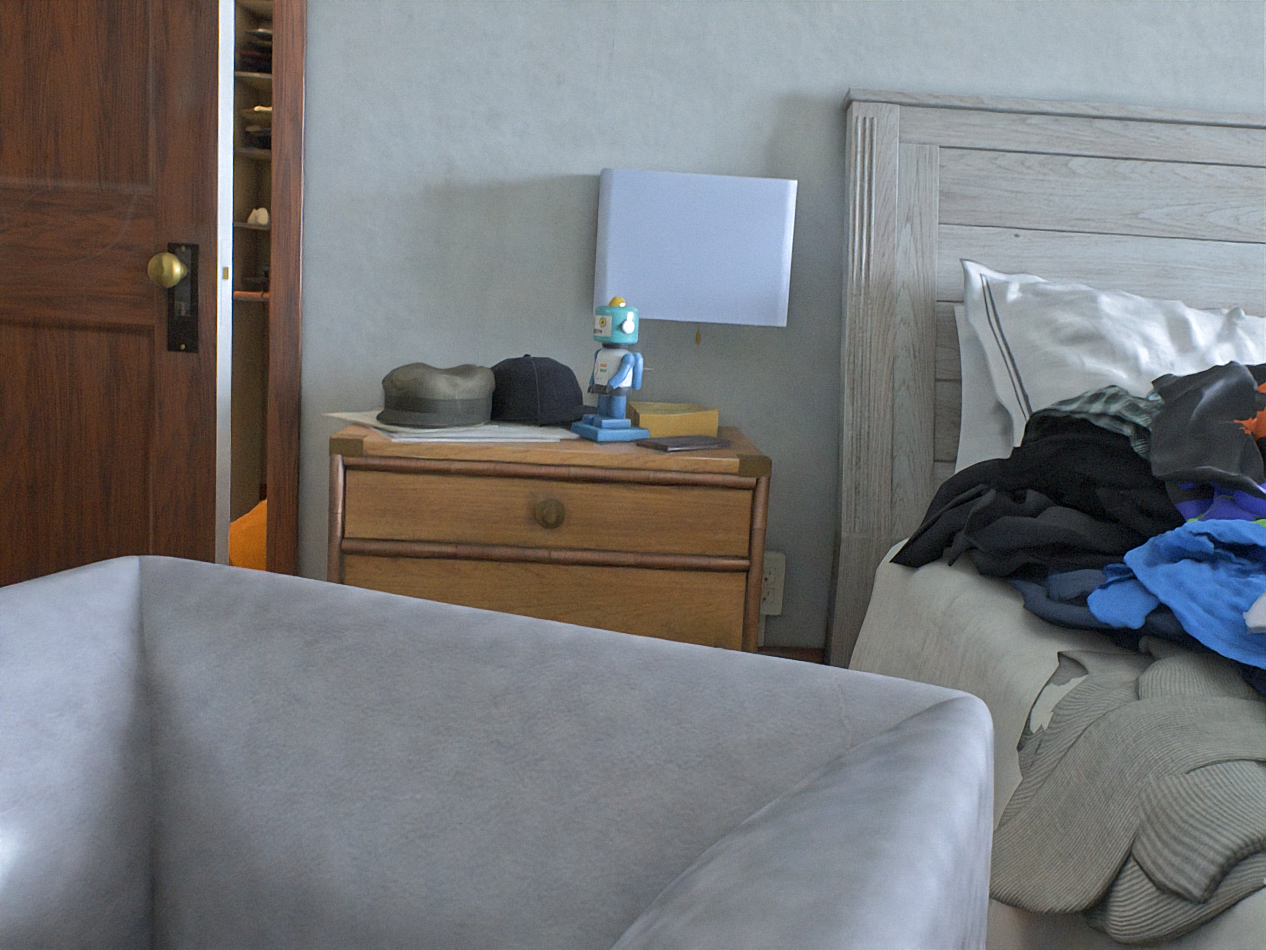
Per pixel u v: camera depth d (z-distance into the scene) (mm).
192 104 2058
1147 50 2331
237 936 812
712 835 751
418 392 2018
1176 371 1918
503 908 750
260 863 808
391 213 2310
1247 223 2292
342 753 820
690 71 2297
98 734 842
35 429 2214
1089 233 2271
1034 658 1290
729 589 1979
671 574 1970
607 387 2019
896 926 502
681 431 2146
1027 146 2277
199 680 892
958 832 615
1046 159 2283
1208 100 2350
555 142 2304
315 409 2358
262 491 3854
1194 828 911
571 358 2366
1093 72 2332
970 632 1452
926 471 2192
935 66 2317
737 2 2282
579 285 2346
